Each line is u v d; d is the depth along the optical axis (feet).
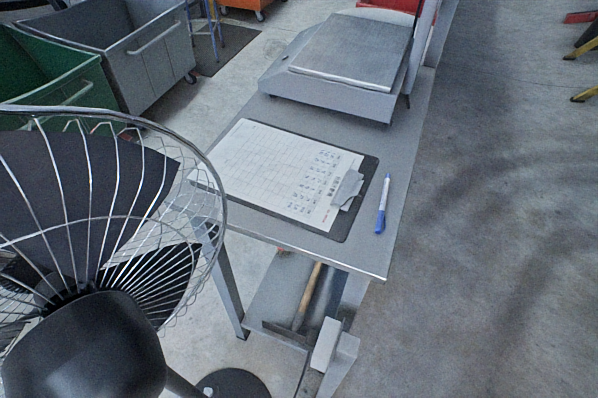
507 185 5.922
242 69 8.226
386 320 4.341
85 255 1.057
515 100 7.685
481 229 5.294
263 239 1.853
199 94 7.509
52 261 1.036
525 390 3.838
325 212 1.926
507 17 10.733
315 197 1.998
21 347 0.880
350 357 1.981
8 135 0.763
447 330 4.263
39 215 0.912
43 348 0.858
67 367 0.824
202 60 8.426
